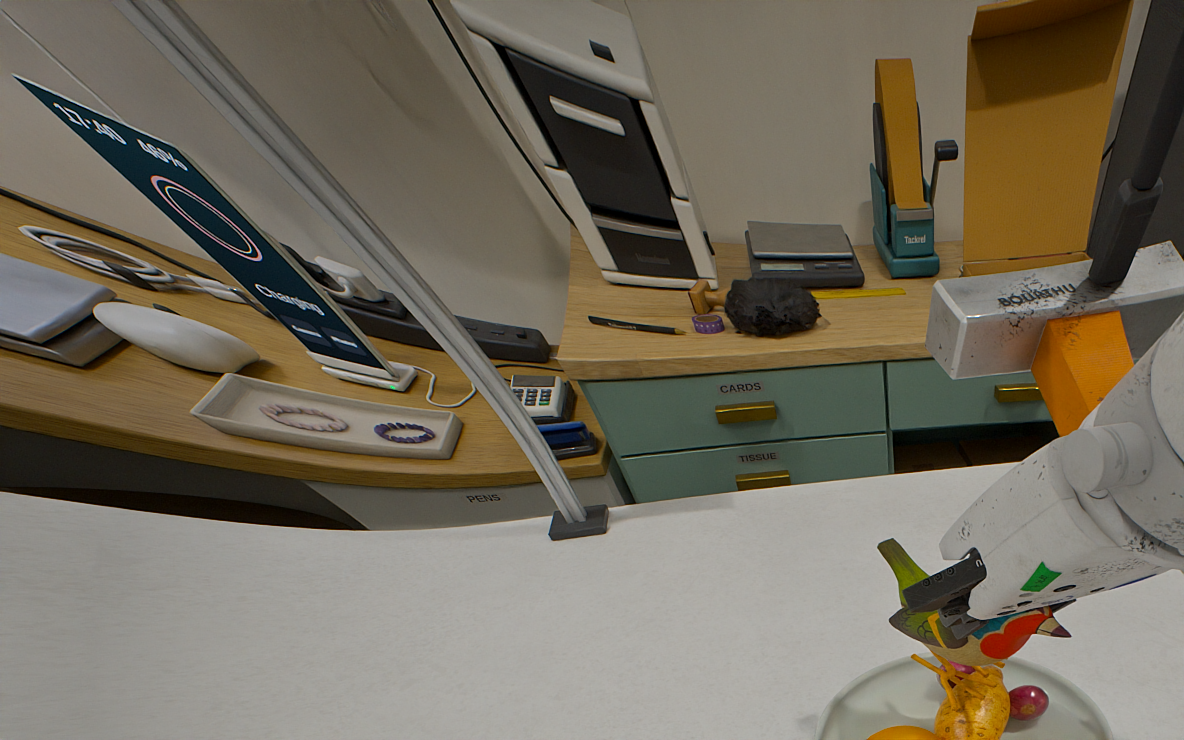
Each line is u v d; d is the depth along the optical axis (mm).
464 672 549
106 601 595
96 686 532
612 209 993
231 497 1544
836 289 1086
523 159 1165
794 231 1152
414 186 1188
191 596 607
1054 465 189
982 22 919
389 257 509
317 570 645
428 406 1091
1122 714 515
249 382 1027
